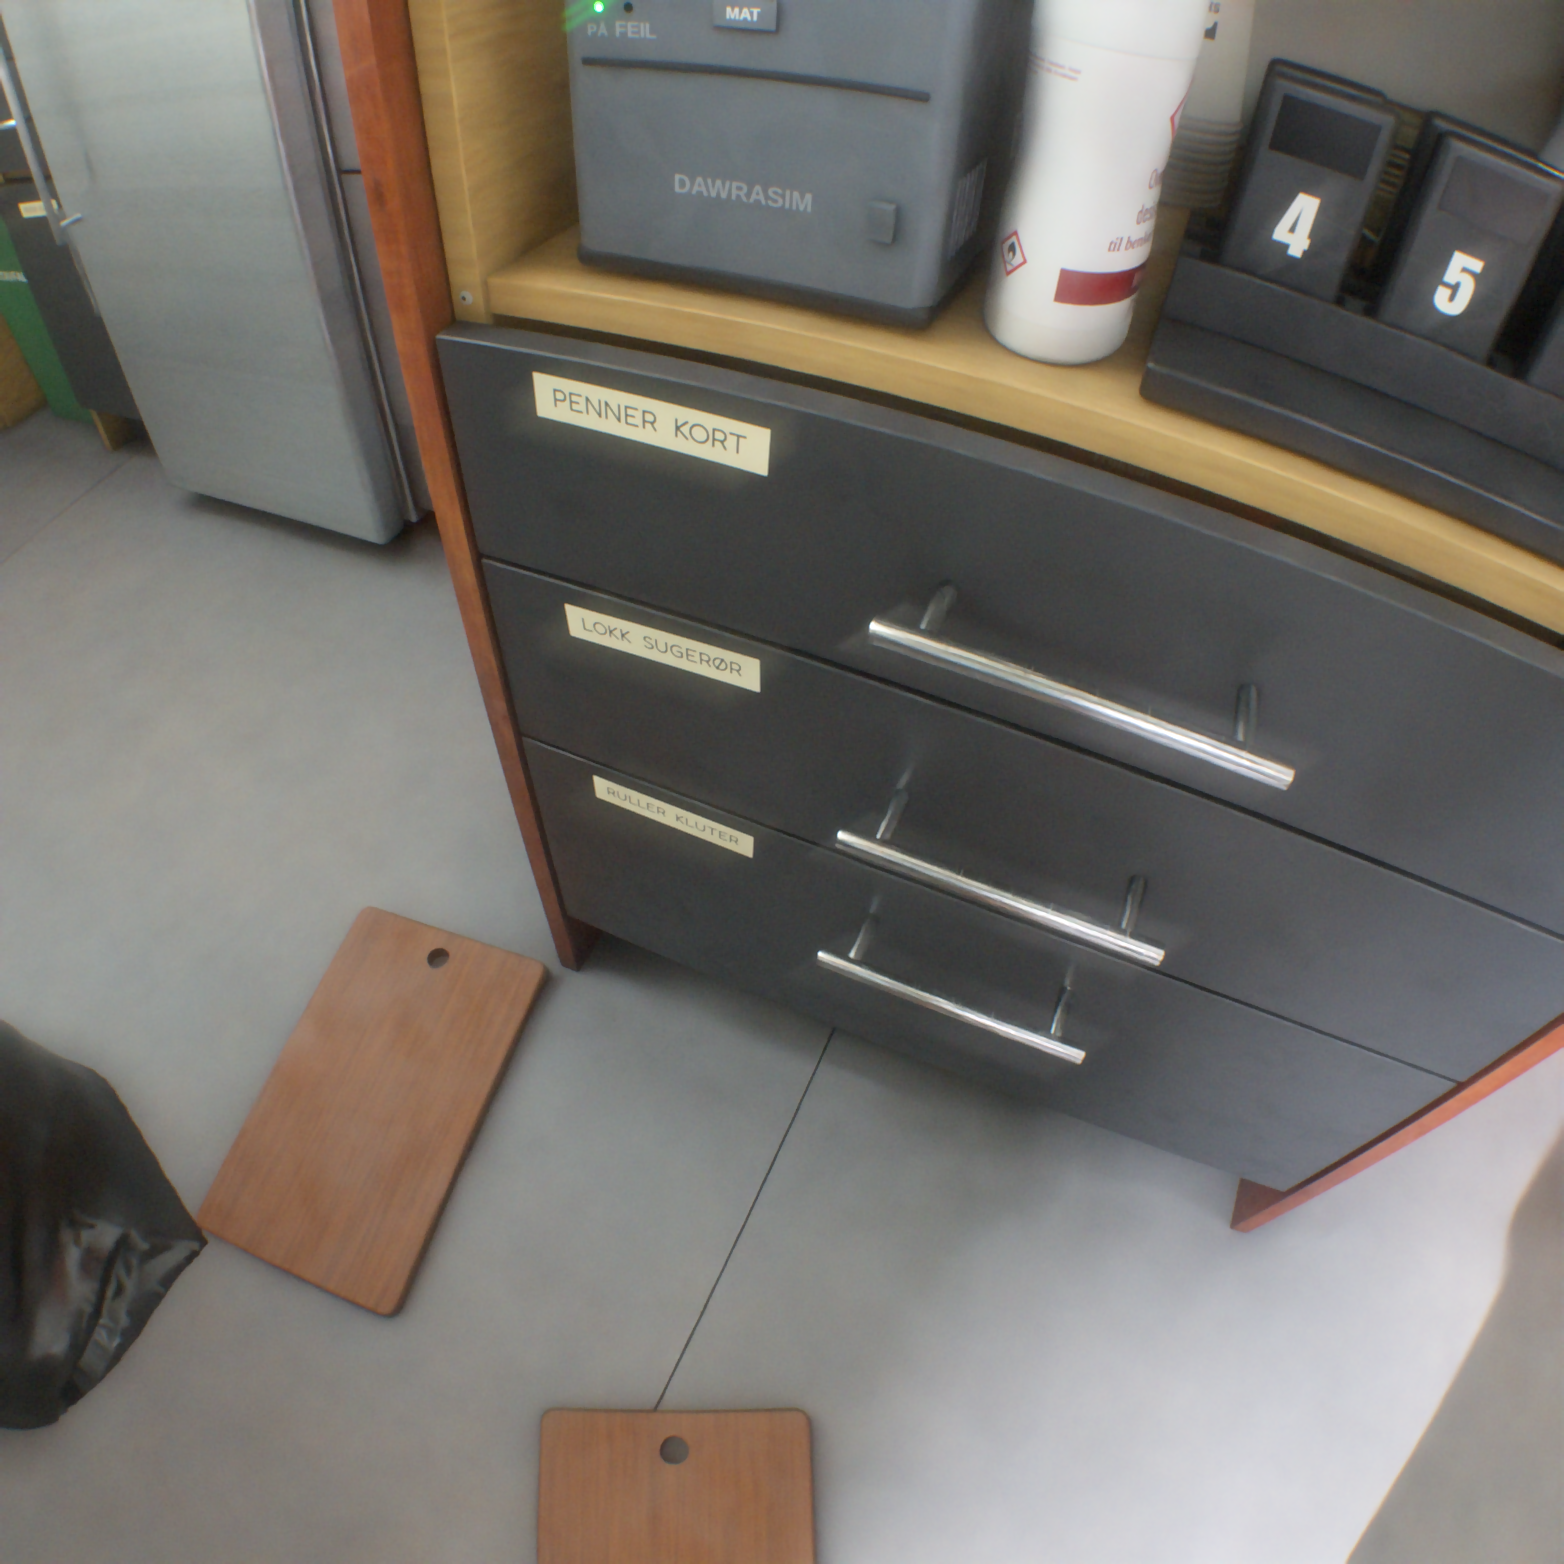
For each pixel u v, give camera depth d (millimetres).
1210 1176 762
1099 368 339
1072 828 458
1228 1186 756
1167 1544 580
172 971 846
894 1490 613
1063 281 307
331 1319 669
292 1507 577
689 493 400
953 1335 686
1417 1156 765
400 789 988
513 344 376
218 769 997
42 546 1255
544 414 396
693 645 472
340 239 890
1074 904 501
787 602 426
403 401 1047
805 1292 706
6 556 1243
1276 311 314
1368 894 402
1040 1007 592
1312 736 355
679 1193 751
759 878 614
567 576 472
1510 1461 588
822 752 494
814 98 282
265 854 932
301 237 832
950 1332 687
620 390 372
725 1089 808
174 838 939
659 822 613
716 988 865
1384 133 251
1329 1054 503
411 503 1184
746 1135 783
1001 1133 788
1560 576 283
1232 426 313
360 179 823
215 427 1117
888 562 385
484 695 583
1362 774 356
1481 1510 566
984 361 336
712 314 352
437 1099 773
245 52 673
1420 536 294
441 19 282
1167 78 249
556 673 538
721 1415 633
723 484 389
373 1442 615
